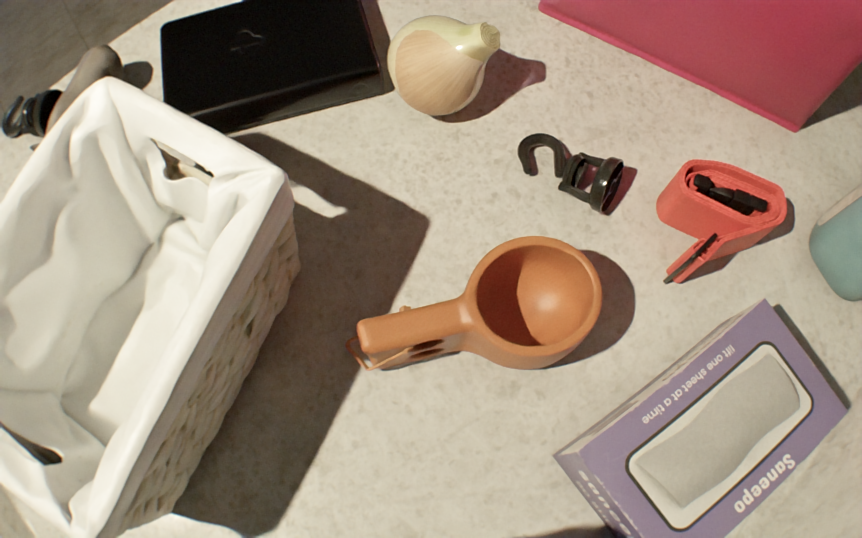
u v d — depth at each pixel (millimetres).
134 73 493
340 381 409
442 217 473
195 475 363
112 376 372
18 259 294
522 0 578
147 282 398
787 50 475
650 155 520
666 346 449
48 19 1459
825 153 549
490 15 565
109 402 359
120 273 379
